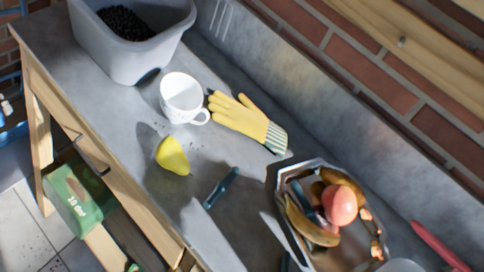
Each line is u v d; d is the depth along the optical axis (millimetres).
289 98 1043
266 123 975
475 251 845
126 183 886
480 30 708
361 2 811
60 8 1082
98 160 951
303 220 787
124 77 935
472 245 845
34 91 1089
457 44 723
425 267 868
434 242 822
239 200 844
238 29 1076
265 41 1026
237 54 1115
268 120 992
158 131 902
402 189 911
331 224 869
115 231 1414
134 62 891
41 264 1521
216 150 914
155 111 939
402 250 880
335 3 851
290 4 962
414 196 897
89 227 1302
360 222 896
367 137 923
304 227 785
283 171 904
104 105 907
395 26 782
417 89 830
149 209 852
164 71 1037
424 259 881
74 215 1273
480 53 723
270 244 797
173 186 820
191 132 928
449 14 733
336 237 798
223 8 1085
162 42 875
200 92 920
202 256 741
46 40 989
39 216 1638
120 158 829
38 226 1612
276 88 1062
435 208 872
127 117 903
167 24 1072
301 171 924
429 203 877
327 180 904
